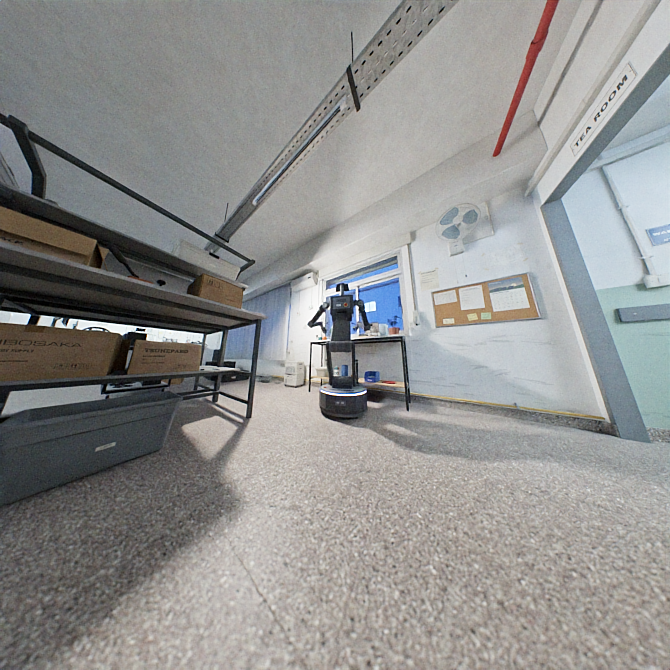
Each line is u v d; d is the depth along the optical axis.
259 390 2.389
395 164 1.841
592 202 1.321
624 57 0.839
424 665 0.260
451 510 0.527
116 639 0.280
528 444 0.947
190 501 0.548
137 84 1.320
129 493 0.577
